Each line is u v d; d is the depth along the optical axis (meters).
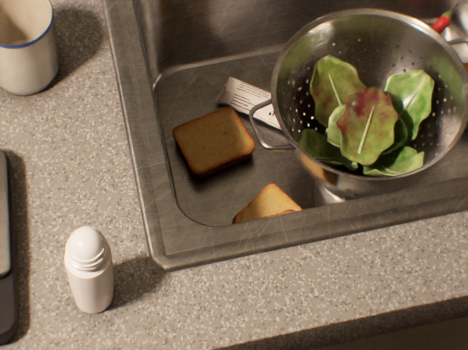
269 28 1.697
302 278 1.322
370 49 1.619
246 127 1.650
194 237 1.348
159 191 1.381
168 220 1.361
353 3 1.700
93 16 1.525
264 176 1.607
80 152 1.414
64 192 1.385
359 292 1.313
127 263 1.334
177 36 1.671
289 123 1.574
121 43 1.497
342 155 1.543
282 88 1.560
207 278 1.323
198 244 1.344
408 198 1.373
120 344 1.282
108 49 1.496
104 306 1.297
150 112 1.441
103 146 1.419
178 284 1.320
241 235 1.349
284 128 1.491
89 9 1.531
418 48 1.591
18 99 1.456
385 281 1.320
